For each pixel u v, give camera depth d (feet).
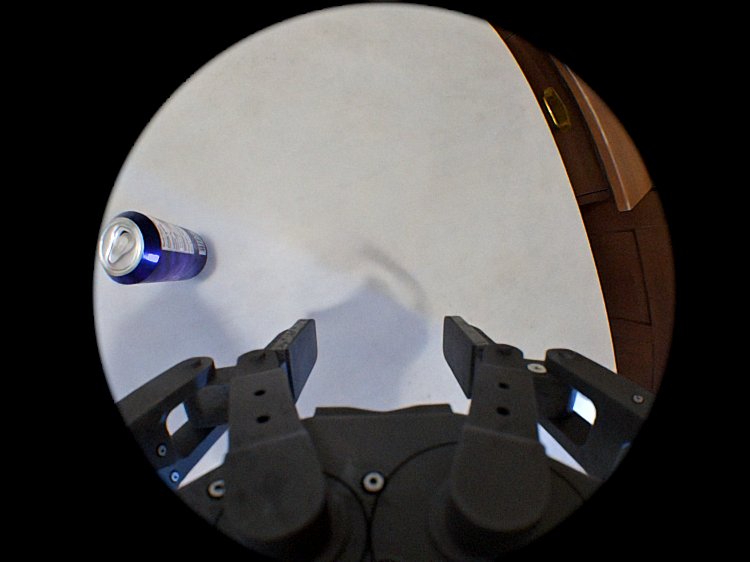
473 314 1.282
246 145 0.924
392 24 1.037
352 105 1.027
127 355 0.849
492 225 1.273
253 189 0.948
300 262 1.023
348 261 1.078
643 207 1.943
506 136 1.262
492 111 1.227
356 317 1.108
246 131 0.918
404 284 1.161
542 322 1.428
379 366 1.158
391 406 1.192
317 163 1.009
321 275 1.051
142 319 0.863
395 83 1.070
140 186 0.818
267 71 0.912
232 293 0.958
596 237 2.608
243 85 0.893
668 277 1.984
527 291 1.375
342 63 0.995
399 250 1.140
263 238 0.975
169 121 0.822
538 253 1.378
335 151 1.025
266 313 1.001
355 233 1.077
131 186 0.805
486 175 1.241
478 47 1.178
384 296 1.137
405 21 1.053
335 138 1.020
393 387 1.186
